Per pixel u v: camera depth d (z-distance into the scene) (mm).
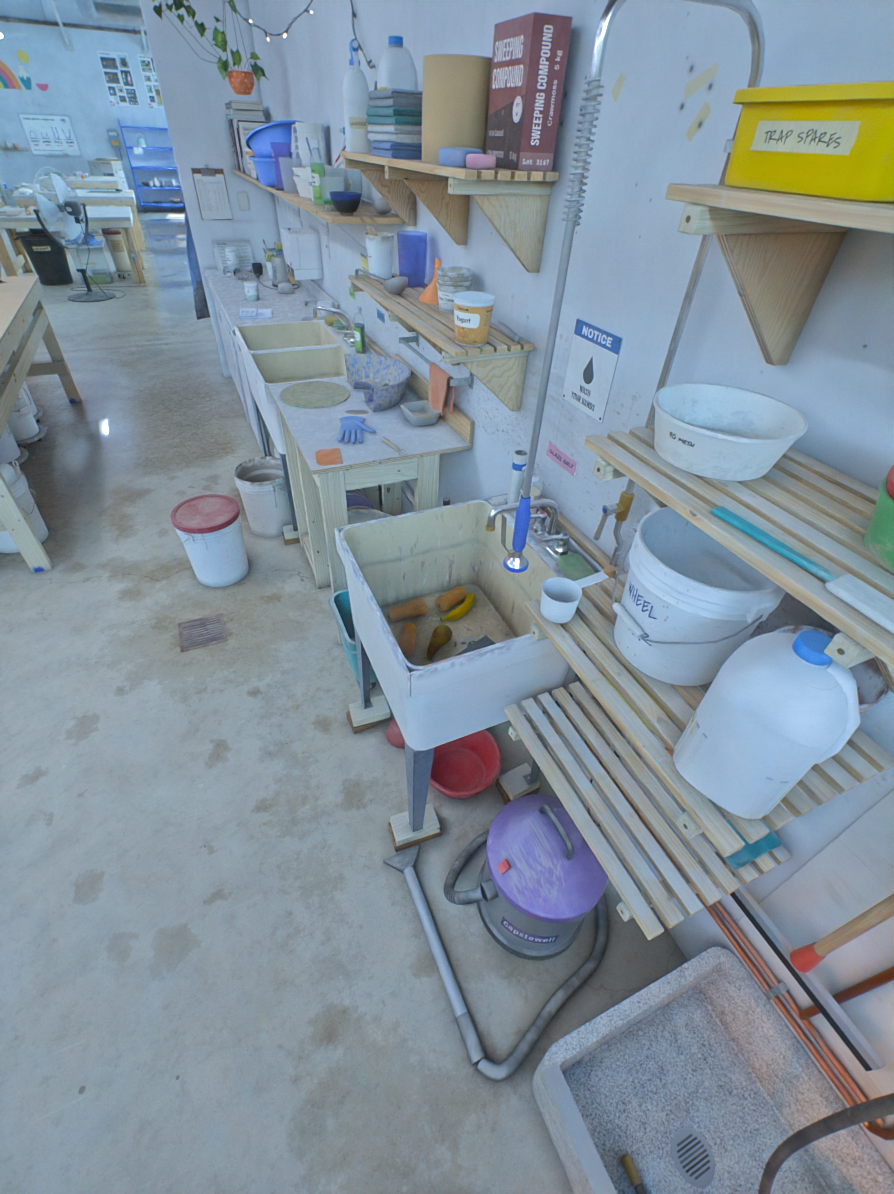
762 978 1254
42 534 2923
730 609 806
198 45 3597
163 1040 1362
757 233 701
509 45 1154
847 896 1011
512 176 1218
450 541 1768
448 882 1591
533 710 1339
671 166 993
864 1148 1086
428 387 2250
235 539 2605
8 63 11387
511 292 1562
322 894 1636
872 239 738
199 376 4936
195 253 4404
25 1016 1388
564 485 1547
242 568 2733
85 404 4357
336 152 2668
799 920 1129
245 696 2192
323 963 1501
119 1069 1318
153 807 1823
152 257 9135
